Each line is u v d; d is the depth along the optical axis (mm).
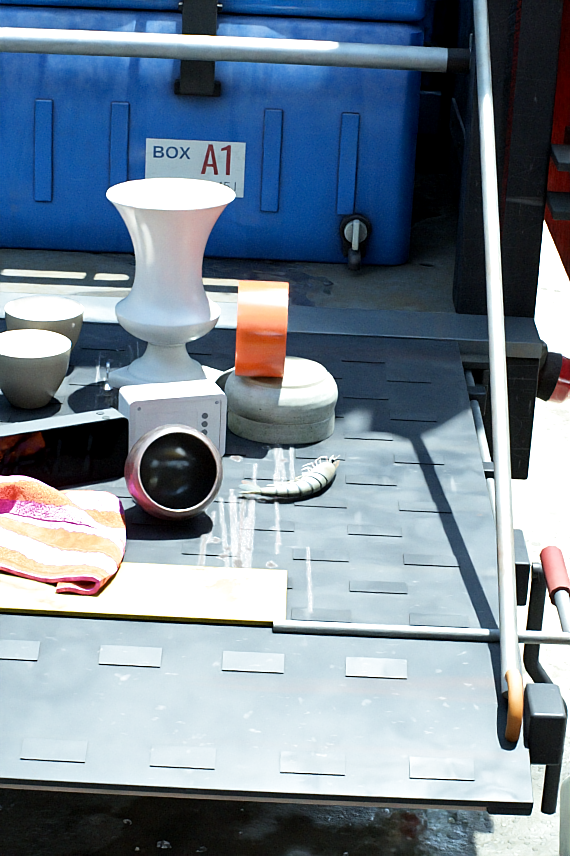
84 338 2314
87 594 1676
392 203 2609
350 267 2586
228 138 2579
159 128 2574
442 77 3130
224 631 1642
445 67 2468
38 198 2606
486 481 2057
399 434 2077
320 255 2636
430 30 3059
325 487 1936
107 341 2308
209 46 2460
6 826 2651
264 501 1897
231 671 1599
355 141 2575
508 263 2445
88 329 2345
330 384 2051
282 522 1850
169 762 1514
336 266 2633
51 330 2165
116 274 2553
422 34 2543
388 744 1541
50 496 1764
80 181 2601
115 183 2598
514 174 2403
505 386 1775
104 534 1736
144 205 2138
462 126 2883
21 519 1764
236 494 1906
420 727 1558
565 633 1647
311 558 1780
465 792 1504
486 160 1959
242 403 2028
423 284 2576
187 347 2298
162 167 2593
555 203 2385
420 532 1847
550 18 2332
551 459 3987
